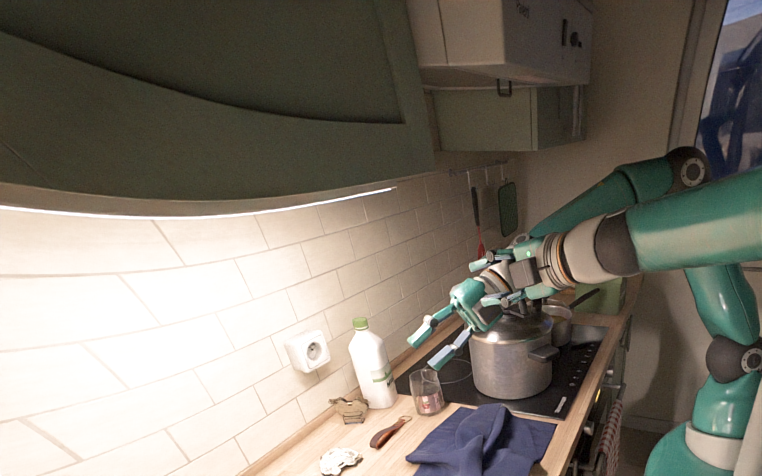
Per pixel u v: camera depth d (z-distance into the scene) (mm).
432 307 1453
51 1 416
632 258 461
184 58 465
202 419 804
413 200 1278
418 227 1320
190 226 758
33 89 395
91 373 689
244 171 489
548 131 1350
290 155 533
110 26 434
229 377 834
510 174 1900
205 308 783
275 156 517
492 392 1111
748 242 344
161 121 438
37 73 397
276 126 518
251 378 873
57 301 664
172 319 746
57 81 402
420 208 1315
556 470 892
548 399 1114
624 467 2240
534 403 1100
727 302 757
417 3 705
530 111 1245
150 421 744
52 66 402
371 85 653
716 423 810
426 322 665
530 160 1942
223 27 493
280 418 949
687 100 1719
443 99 1300
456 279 1579
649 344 2223
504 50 692
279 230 888
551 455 933
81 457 700
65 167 398
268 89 522
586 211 692
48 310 660
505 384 1086
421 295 1382
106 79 419
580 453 1179
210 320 792
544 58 847
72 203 451
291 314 937
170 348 749
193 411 790
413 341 655
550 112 1366
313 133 559
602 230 467
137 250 711
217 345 807
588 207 692
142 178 425
